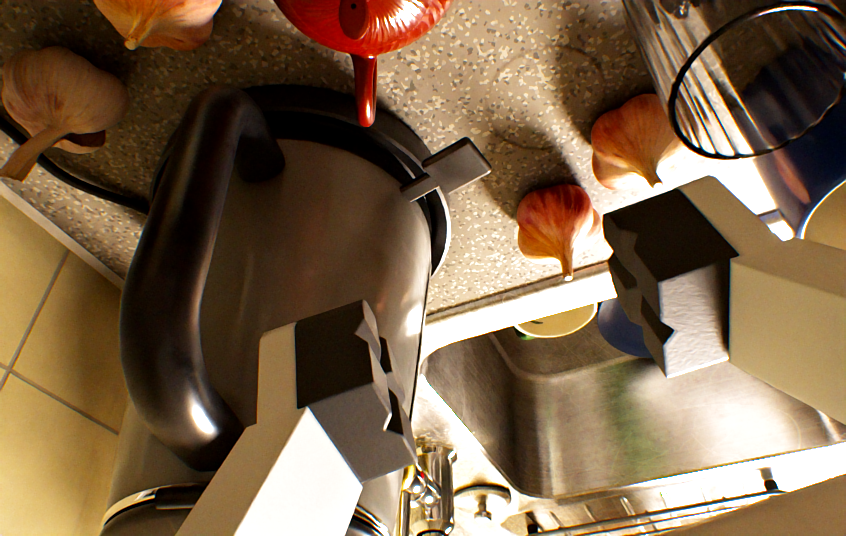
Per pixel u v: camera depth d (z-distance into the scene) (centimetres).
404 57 33.7
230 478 6.9
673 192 8.3
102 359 42.9
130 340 19.4
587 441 77.0
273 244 29.3
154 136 37.2
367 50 25.6
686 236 7.7
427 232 37.4
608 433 76.5
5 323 37.4
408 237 34.3
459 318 49.4
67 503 37.6
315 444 7.6
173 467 23.7
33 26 32.2
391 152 36.2
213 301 27.7
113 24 29.5
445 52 33.5
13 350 37.3
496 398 73.9
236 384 25.2
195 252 21.1
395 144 35.0
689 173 39.6
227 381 25.3
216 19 32.0
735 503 78.2
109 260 44.8
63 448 38.4
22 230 40.2
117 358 44.1
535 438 78.8
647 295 7.9
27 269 39.7
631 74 34.6
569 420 79.4
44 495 36.5
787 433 68.4
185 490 22.3
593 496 74.6
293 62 33.8
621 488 73.1
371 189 33.4
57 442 38.2
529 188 40.4
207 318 27.2
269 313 27.2
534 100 35.7
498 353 78.7
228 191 31.5
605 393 79.4
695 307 7.6
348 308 8.5
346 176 32.8
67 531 37.1
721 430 71.4
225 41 32.9
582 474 75.2
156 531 23.4
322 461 7.7
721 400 73.1
